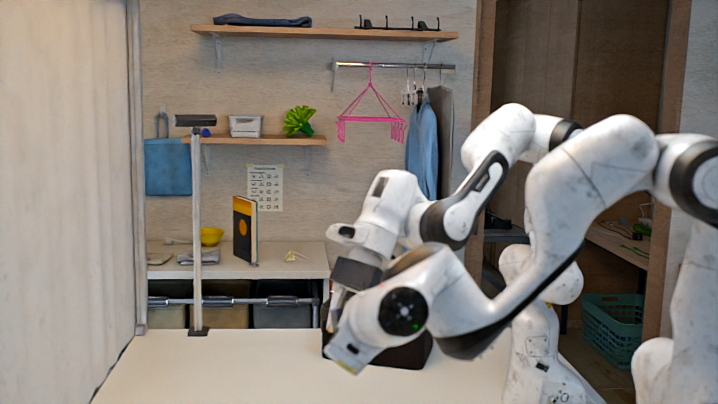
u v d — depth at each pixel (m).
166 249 2.882
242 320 2.672
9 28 1.236
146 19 2.881
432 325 1.027
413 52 2.997
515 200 5.554
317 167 3.042
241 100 2.968
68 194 1.553
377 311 0.956
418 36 2.691
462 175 3.103
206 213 3.033
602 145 0.963
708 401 0.936
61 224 1.514
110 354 1.923
